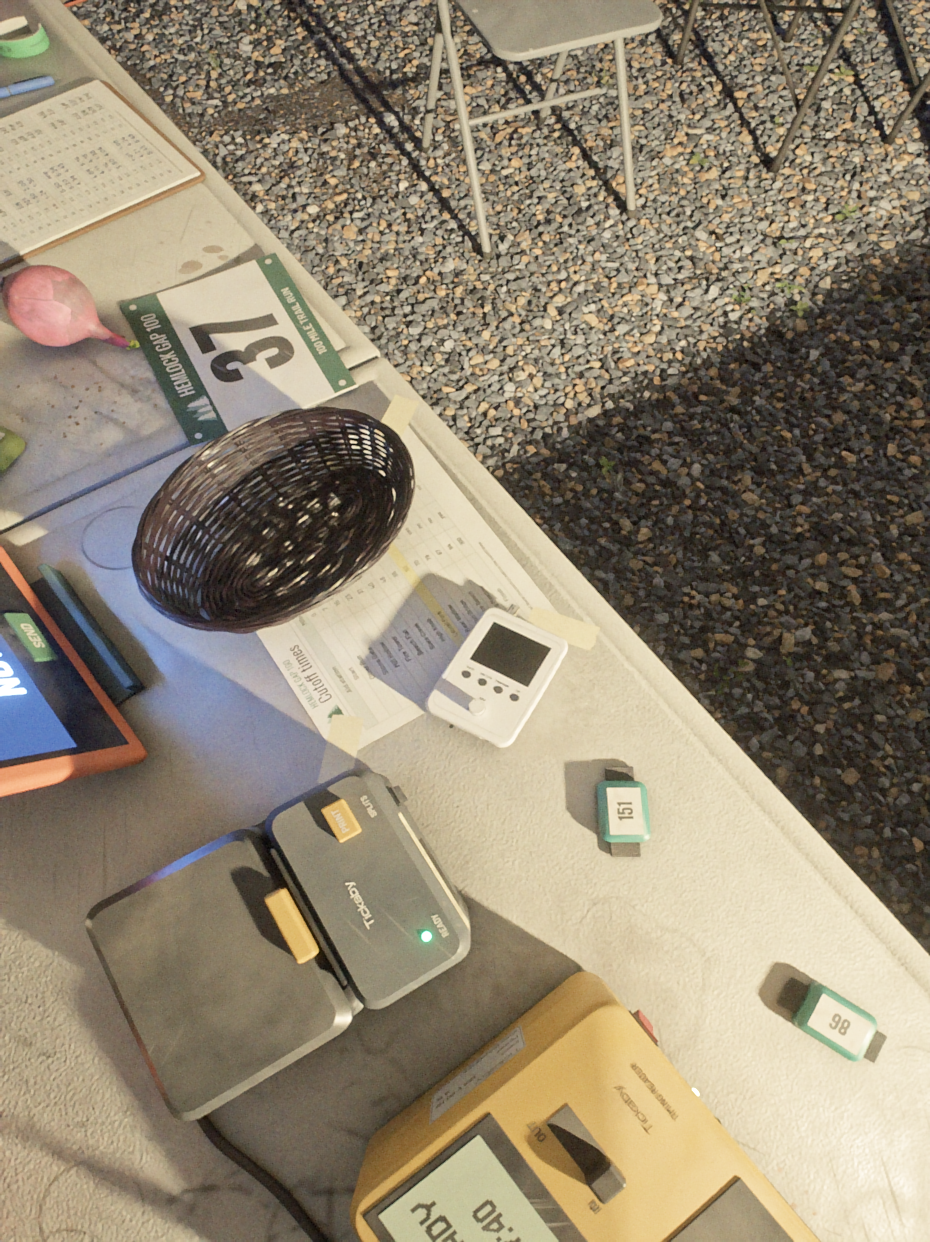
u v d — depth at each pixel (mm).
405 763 497
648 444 1479
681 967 456
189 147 717
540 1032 392
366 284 1610
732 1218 347
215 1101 337
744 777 503
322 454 562
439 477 583
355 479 577
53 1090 418
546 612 542
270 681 515
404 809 459
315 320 630
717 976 455
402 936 364
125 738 472
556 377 1528
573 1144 357
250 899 369
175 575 510
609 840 474
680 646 1314
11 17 790
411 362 1536
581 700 519
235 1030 347
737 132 1853
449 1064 431
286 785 488
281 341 624
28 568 540
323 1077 426
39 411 593
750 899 473
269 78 1850
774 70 1945
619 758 504
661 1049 439
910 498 1455
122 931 361
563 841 482
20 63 758
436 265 1640
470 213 1711
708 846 484
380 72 1878
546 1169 353
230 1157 405
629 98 1882
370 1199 346
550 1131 359
